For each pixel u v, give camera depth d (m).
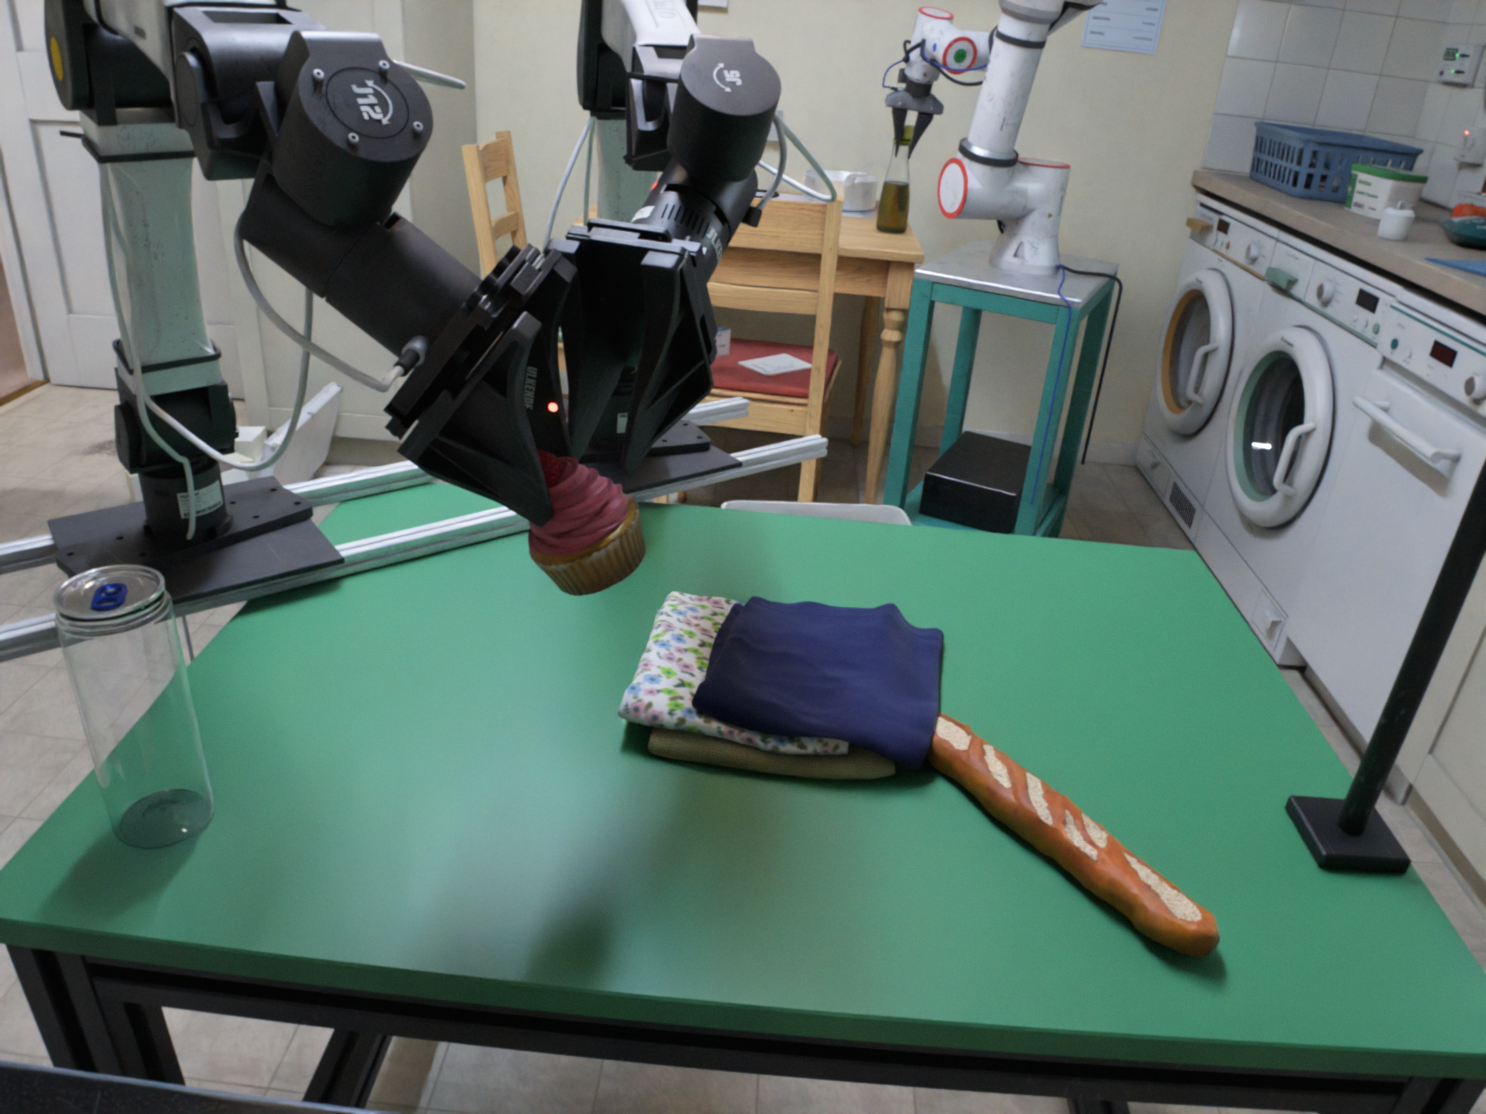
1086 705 0.800
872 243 2.401
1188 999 0.554
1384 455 1.903
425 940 0.554
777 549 0.995
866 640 0.804
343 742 0.695
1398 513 1.844
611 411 1.068
